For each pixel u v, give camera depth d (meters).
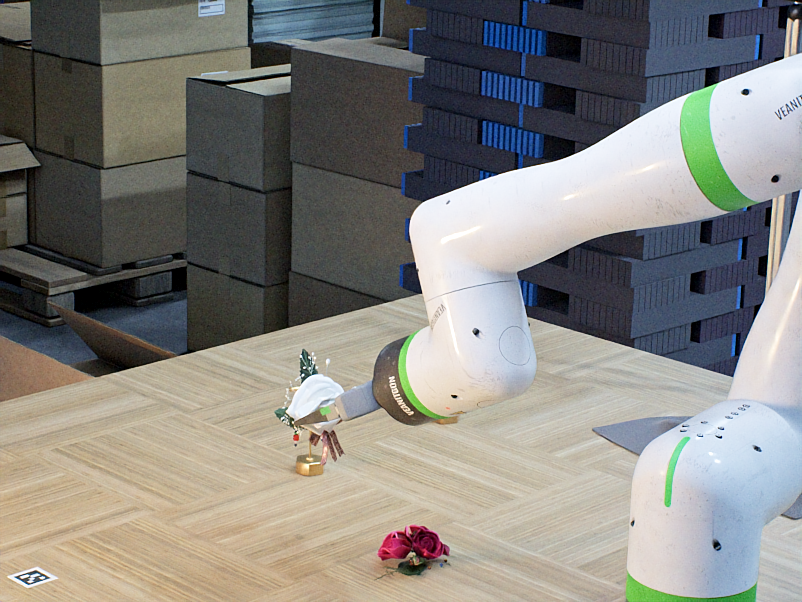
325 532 2.506
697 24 4.427
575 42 4.628
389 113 5.267
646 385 3.079
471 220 2.160
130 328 6.156
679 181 1.998
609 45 4.413
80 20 6.102
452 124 4.825
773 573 2.423
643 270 4.501
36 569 2.378
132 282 6.354
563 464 2.750
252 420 2.885
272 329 5.718
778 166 1.942
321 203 5.518
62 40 6.182
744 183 1.970
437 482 2.675
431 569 2.407
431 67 4.845
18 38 6.414
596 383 3.082
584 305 4.605
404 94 5.217
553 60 4.563
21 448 2.756
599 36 4.440
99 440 2.792
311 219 5.559
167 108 6.281
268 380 3.055
